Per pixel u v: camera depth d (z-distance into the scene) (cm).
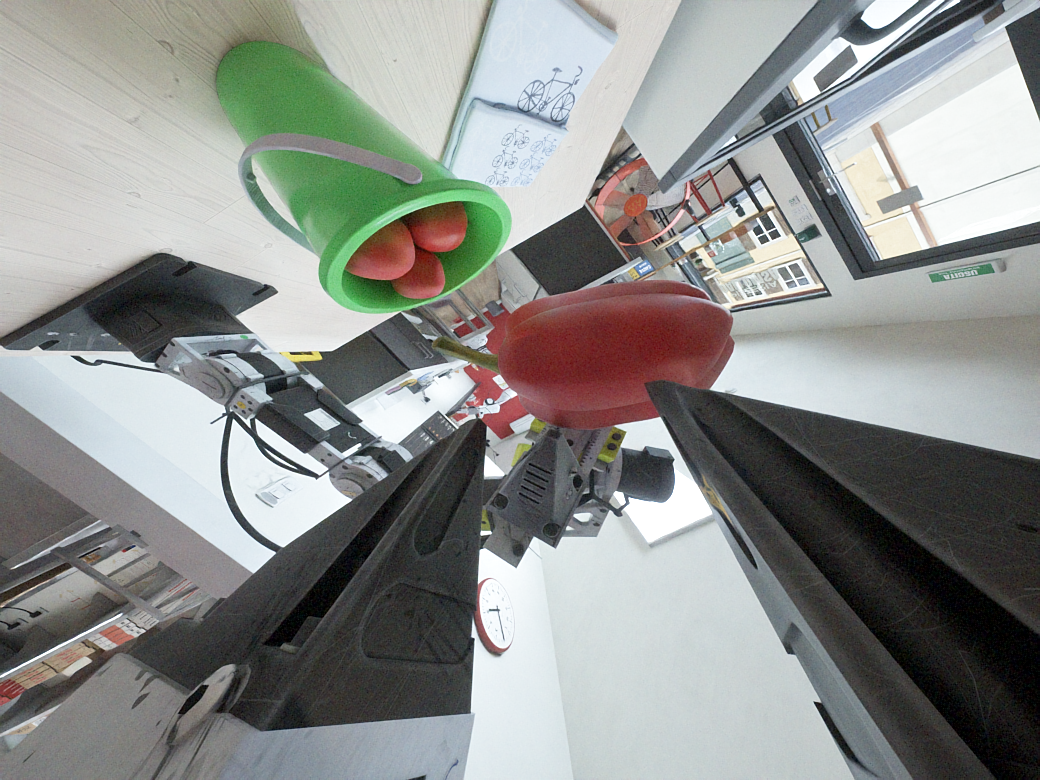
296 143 12.4
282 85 15.1
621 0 24.0
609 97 34.8
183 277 27.2
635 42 28.9
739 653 100.0
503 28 20.6
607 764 91.3
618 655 117.2
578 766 94.0
